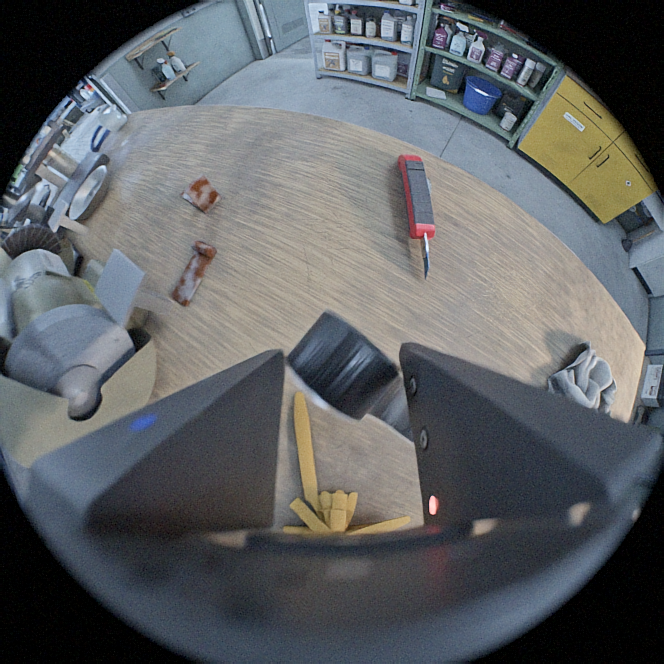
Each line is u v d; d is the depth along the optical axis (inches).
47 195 14.02
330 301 10.14
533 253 9.62
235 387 2.19
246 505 1.97
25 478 4.33
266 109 11.91
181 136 12.41
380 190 10.52
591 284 9.10
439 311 9.75
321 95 53.59
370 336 9.87
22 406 2.53
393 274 10.05
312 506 9.29
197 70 46.46
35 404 3.00
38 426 3.10
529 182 45.77
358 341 3.34
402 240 10.18
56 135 6.23
